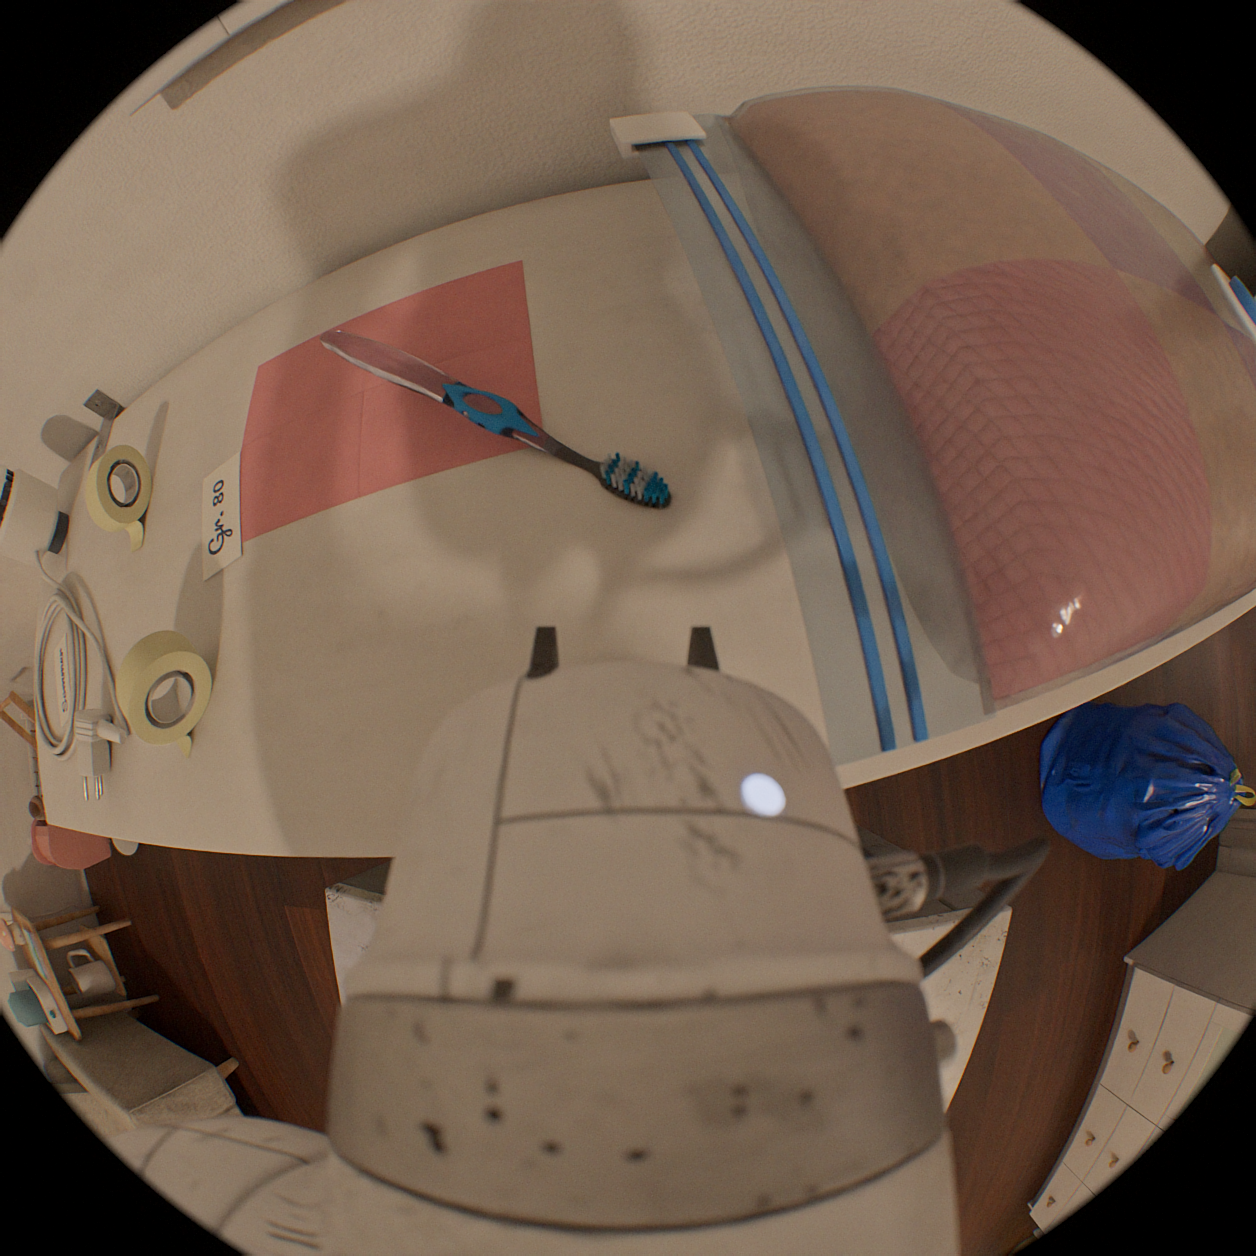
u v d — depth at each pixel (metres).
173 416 0.251
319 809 0.196
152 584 0.227
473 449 0.216
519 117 0.191
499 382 0.221
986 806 0.851
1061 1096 0.615
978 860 0.072
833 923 0.051
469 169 0.223
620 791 0.062
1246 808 0.680
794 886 0.054
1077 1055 0.651
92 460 0.262
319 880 0.937
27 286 0.089
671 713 0.072
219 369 0.252
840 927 0.050
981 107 0.149
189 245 0.180
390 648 0.205
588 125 0.206
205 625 0.217
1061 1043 0.679
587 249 0.234
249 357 0.249
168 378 0.263
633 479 0.202
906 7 0.082
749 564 0.198
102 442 0.263
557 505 0.208
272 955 0.910
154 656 0.167
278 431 0.232
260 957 0.910
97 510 0.194
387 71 0.129
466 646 0.202
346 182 0.200
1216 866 0.673
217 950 0.918
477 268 0.239
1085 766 0.719
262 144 0.139
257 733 0.204
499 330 0.227
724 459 0.206
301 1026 0.870
